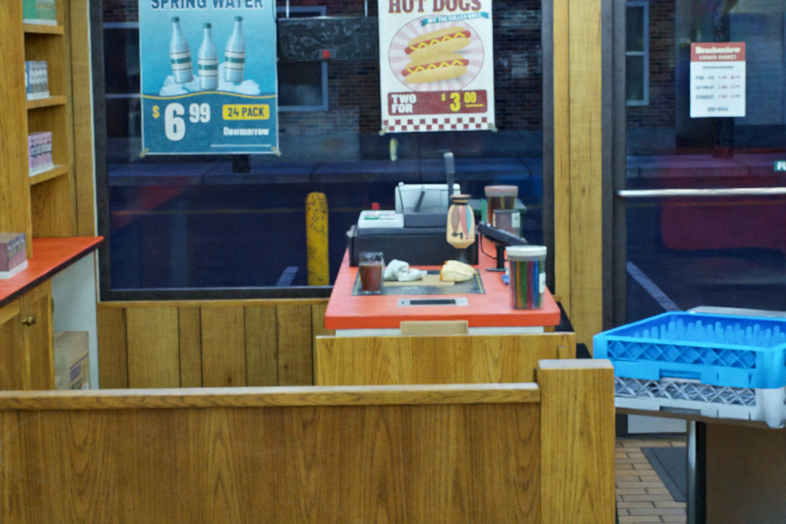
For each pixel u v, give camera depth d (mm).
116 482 3737
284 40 7533
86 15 7515
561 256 7613
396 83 7605
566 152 7563
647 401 4612
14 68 6705
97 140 7618
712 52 7578
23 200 6761
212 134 7636
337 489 3735
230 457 3729
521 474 3728
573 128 7552
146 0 7575
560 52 7516
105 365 7681
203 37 7590
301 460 3729
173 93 7618
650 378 4601
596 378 3699
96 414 3721
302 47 7536
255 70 7604
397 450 3725
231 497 3739
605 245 7602
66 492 3740
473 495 3734
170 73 7608
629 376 4631
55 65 7480
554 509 3731
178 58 7601
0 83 6712
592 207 7588
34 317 6142
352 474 3731
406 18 7574
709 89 7595
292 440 3724
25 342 6135
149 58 7602
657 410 4600
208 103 7621
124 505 3742
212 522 3745
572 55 7517
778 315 4993
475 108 7615
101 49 7576
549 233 7647
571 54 7517
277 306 7646
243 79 7609
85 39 7526
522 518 3739
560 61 7521
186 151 7645
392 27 7579
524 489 3732
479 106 7613
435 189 6426
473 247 5950
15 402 3709
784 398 4478
